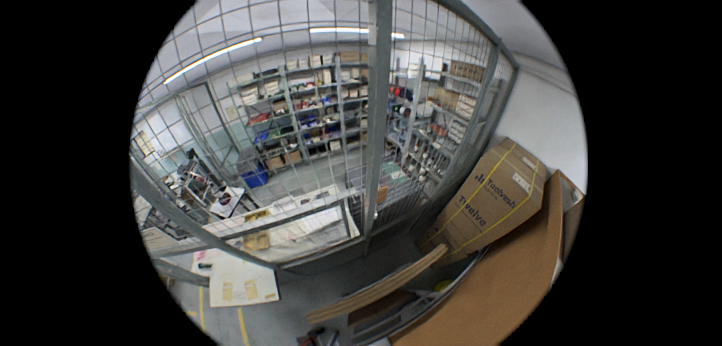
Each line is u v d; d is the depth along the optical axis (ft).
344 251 3.405
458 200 2.892
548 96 1.346
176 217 0.659
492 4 0.606
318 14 1.910
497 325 0.431
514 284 0.751
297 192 7.729
